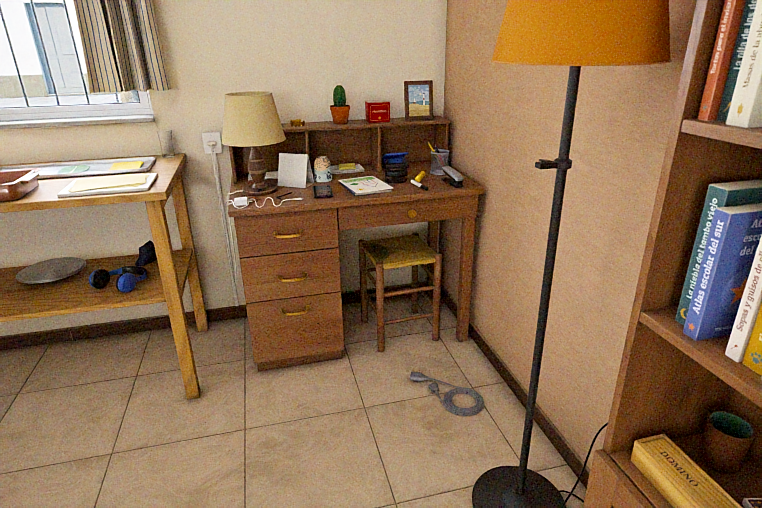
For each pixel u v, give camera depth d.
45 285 1.962
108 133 2.099
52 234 2.197
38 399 2.009
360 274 2.406
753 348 0.696
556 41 0.883
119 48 1.890
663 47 0.900
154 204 1.673
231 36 2.072
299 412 1.918
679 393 0.965
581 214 1.454
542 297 1.234
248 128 1.818
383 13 2.182
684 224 0.804
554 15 0.879
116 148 2.128
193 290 2.367
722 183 0.735
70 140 2.074
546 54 0.896
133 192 1.636
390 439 1.783
